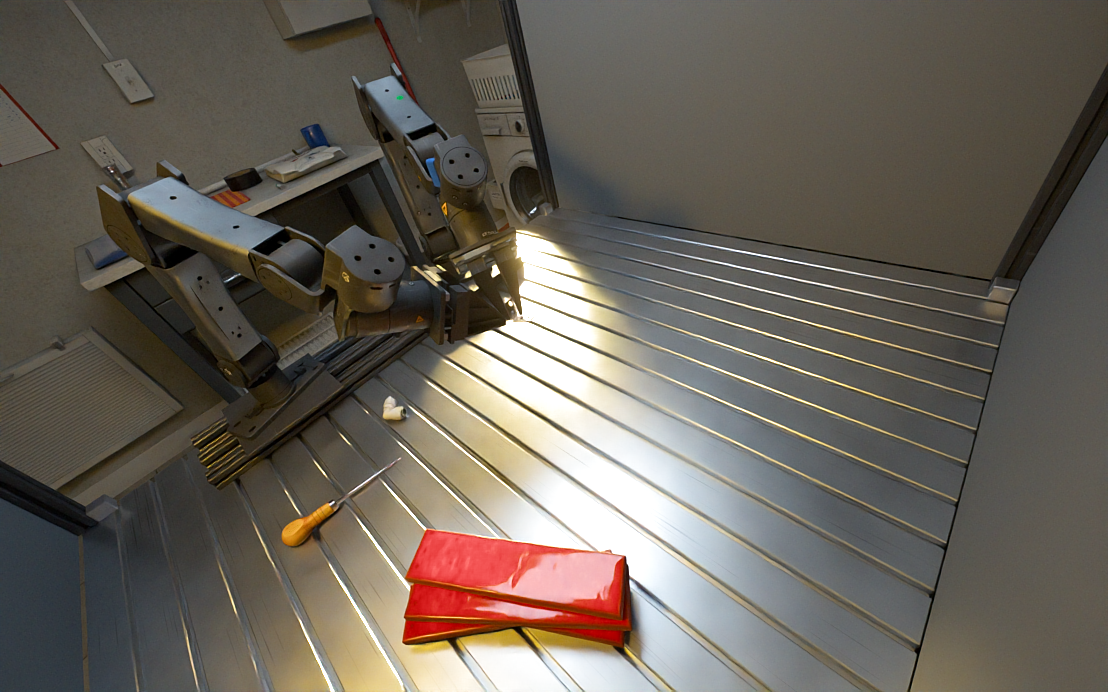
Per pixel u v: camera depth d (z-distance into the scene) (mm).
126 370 1651
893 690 373
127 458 1787
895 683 376
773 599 442
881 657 391
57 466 1594
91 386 1594
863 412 578
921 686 349
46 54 1328
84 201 1479
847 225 803
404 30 2068
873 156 714
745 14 717
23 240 1407
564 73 1023
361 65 1978
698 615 446
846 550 471
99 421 1643
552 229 1213
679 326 788
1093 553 206
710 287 855
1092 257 387
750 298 804
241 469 743
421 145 603
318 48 1837
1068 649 194
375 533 616
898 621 407
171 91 1552
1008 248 660
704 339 753
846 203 783
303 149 1865
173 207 487
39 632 533
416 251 1901
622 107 973
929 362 614
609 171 1107
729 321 769
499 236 589
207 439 806
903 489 494
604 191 1159
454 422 731
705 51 791
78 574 659
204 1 1544
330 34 1853
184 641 546
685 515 526
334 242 414
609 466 601
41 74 1333
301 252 471
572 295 949
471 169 535
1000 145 608
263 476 734
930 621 396
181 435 1899
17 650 494
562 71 1024
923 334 653
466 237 597
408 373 861
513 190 2151
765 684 395
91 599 624
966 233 692
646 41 851
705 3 746
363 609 538
